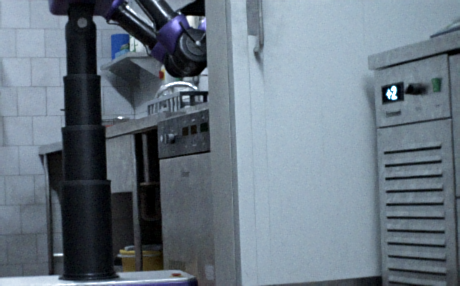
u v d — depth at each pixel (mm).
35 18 7208
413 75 2609
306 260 2793
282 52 2803
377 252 2872
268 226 2759
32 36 7194
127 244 6470
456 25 2581
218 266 2883
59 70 7249
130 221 6479
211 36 2899
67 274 3403
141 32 3848
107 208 3437
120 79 7404
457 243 2444
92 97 3445
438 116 2505
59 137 7222
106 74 7369
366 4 2905
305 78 2823
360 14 2896
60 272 7168
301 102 2815
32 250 7107
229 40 2772
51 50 7237
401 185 2675
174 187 4300
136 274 3559
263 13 2790
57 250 7170
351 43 2880
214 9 2873
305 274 2790
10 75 7123
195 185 4057
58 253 7171
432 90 2528
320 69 2841
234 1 2762
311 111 2824
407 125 2643
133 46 6823
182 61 3079
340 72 2863
